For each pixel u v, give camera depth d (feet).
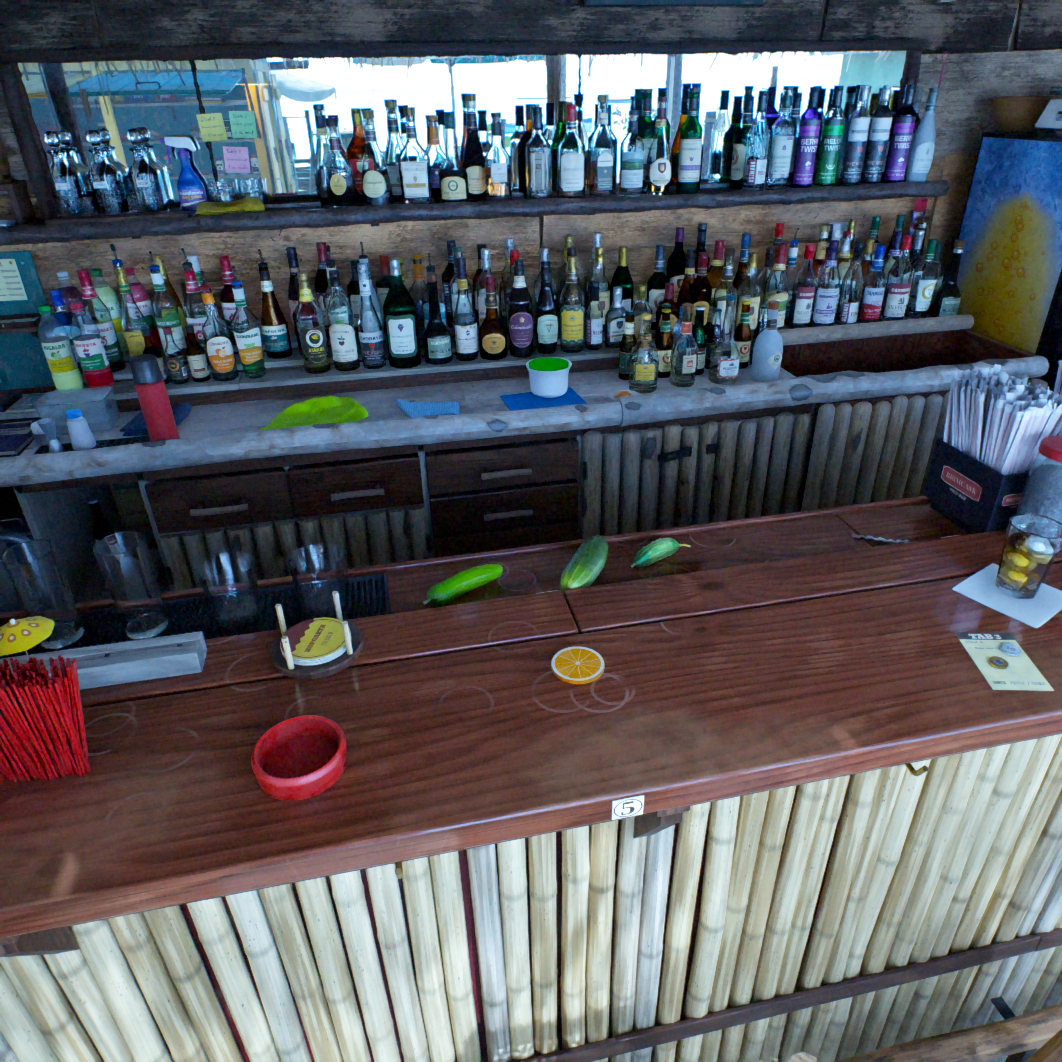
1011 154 9.018
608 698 3.193
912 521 4.679
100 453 6.876
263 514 7.609
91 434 7.250
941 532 4.561
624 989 4.180
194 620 3.907
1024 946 4.825
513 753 2.939
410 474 7.734
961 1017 5.267
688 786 2.816
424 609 3.759
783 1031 4.838
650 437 8.052
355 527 7.834
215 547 7.617
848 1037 5.038
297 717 2.972
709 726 3.044
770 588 3.865
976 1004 5.163
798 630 3.563
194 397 8.240
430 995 3.779
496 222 9.164
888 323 9.475
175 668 3.338
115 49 7.527
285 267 8.897
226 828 2.664
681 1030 4.425
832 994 4.599
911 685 3.228
